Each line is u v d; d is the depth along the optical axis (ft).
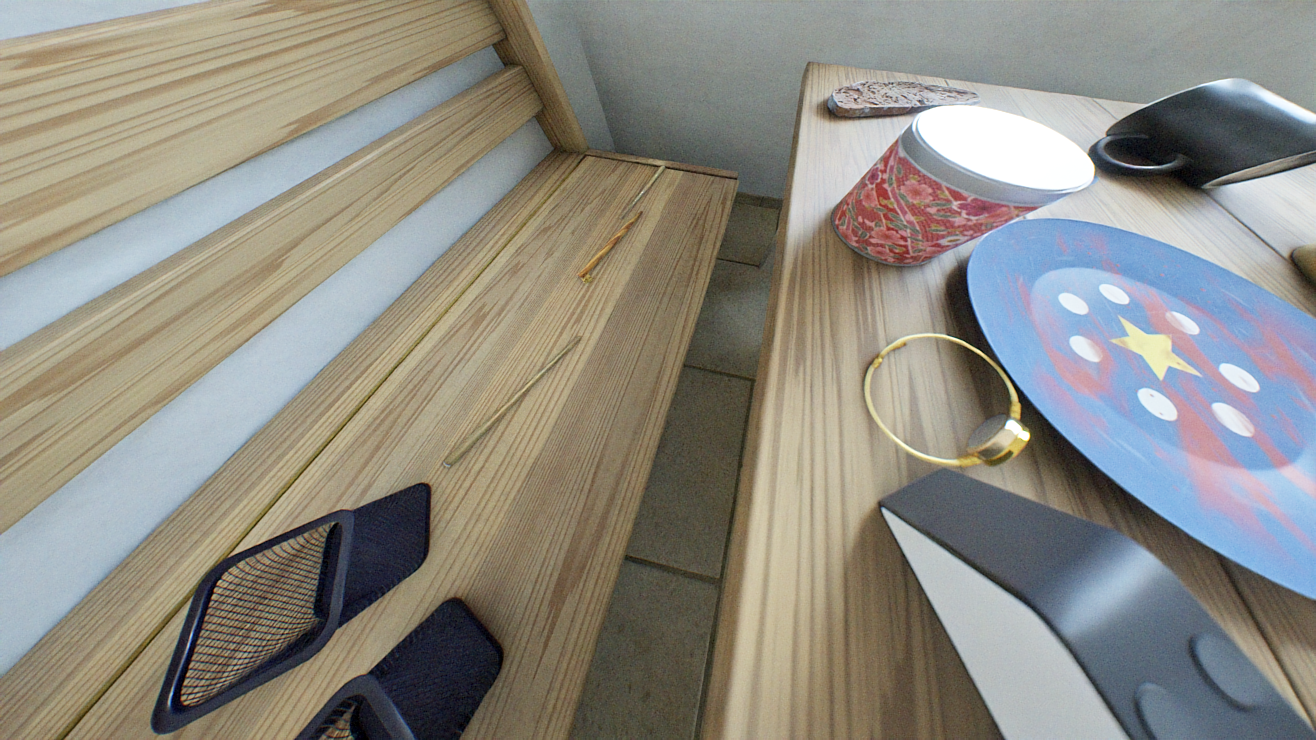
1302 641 0.363
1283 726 0.193
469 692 0.746
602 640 1.579
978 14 1.622
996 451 0.412
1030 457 0.469
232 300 0.840
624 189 1.962
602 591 0.872
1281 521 0.406
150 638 0.781
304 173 1.025
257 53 0.763
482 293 1.445
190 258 0.761
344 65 0.923
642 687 1.495
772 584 0.370
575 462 1.056
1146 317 0.617
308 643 0.671
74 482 0.780
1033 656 0.243
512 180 1.957
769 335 0.593
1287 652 0.357
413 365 1.227
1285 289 0.708
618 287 1.503
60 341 0.630
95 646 0.770
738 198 3.638
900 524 0.377
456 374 1.214
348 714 0.728
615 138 3.127
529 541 0.928
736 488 2.002
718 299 2.880
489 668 0.770
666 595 1.689
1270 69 1.592
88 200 0.616
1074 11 1.535
